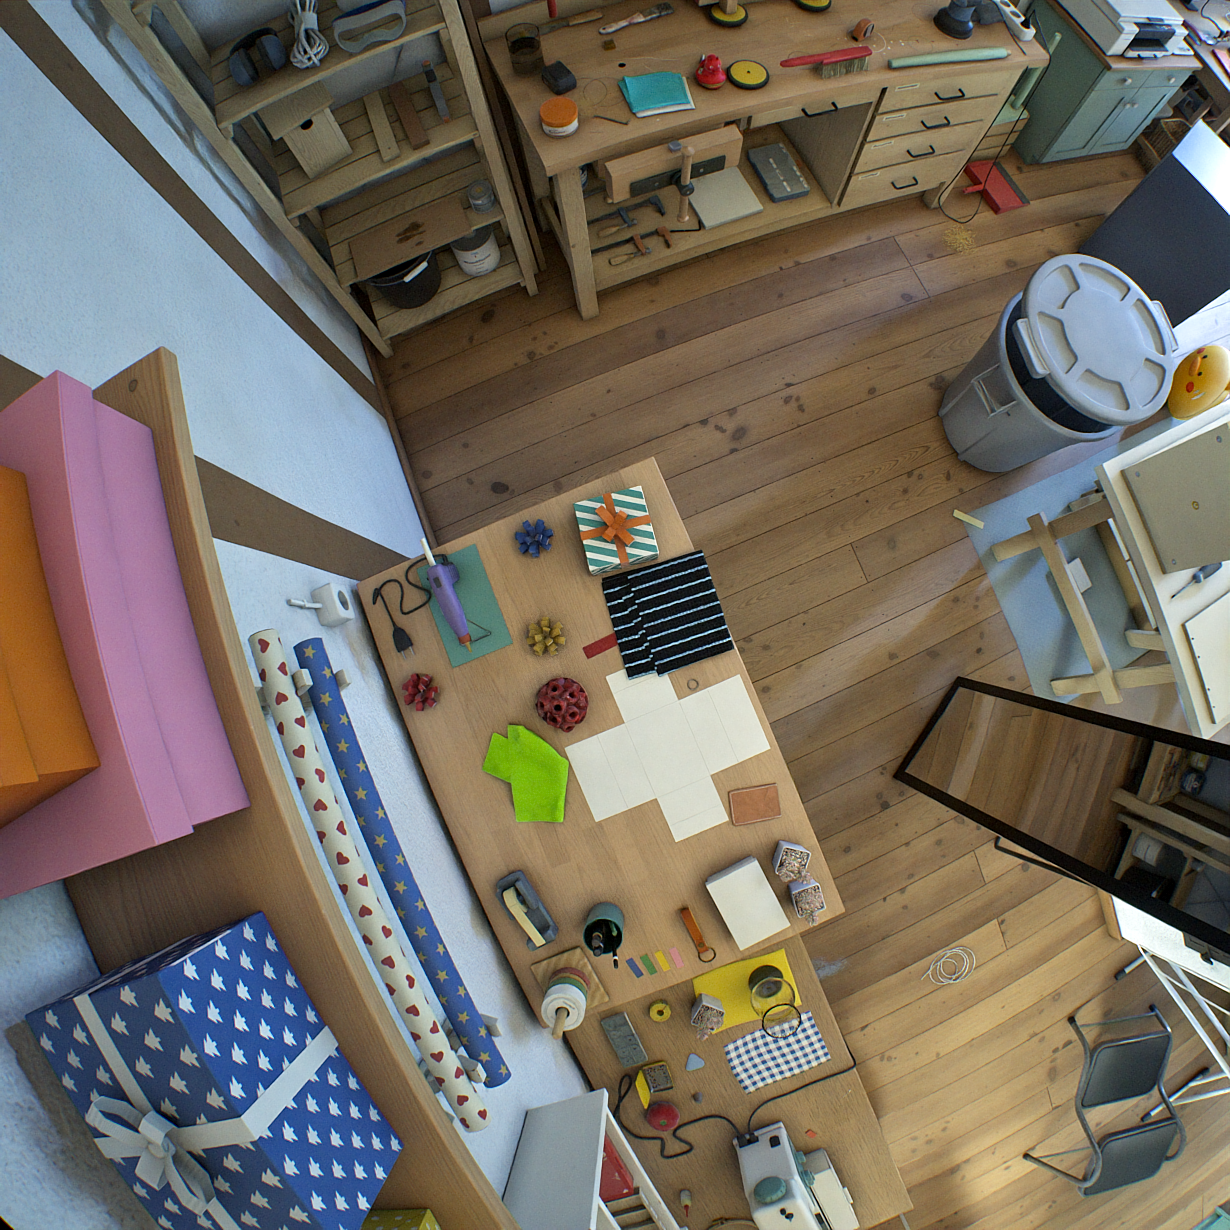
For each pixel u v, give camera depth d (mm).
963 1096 1912
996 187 2370
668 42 1472
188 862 395
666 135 1456
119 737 299
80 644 305
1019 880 2024
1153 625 2109
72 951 366
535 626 1277
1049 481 2203
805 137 2046
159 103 992
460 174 1851
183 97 977
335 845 741
